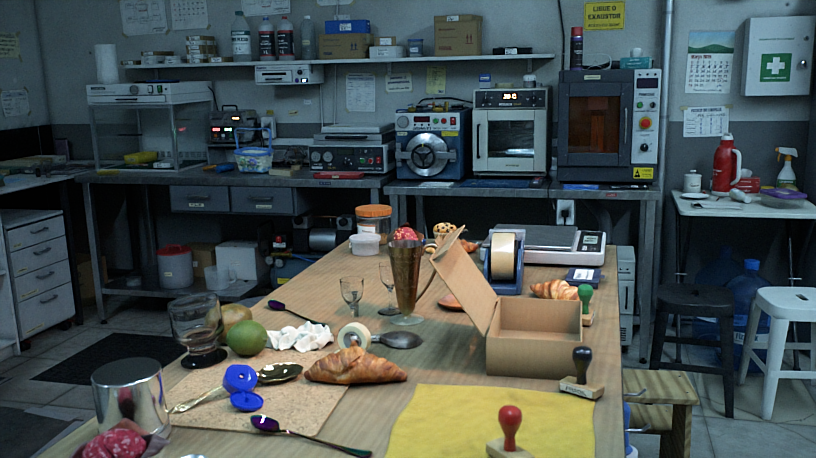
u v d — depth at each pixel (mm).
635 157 3424
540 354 1186
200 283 4241
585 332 1394
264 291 4609
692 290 3110
